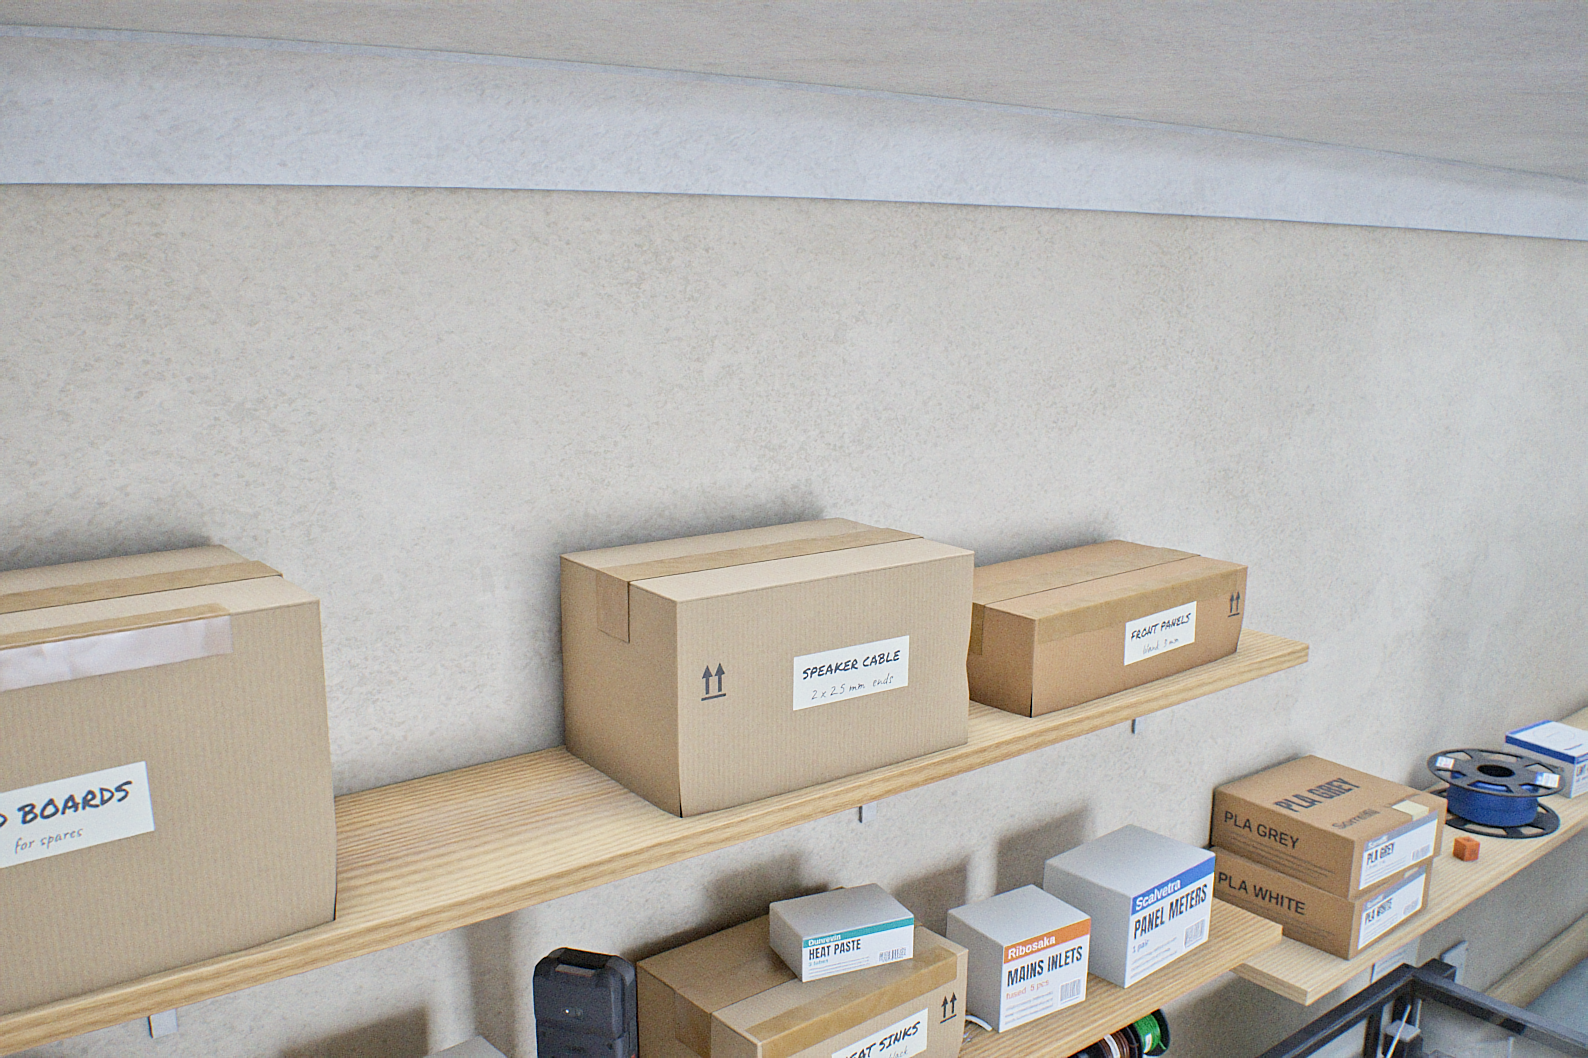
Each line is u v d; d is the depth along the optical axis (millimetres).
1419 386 1921
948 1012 1208
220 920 776
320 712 797
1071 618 1216
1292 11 705
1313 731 1882
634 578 1012
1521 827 1973
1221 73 963
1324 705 1890
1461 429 2021
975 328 1355
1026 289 1391
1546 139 1358
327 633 998
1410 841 1654
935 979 1188
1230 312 1611
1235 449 1659
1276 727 1819
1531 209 2036
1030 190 1364
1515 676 2286
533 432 1077
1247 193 1582
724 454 1193
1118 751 1608
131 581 816
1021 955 1293
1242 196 1578
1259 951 1481
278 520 962
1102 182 1423
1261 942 1480
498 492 1066
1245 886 1701
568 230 1067
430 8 728
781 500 1239
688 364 1156
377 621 1020
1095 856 1448
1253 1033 1922
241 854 779
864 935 1172
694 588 986
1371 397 1841
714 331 1166
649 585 994
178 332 900
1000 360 1384
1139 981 1389
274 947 791
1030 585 1300
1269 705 1799
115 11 706
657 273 1123
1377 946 1634
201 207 896
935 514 1361
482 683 1083
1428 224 1861
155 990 747
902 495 1330
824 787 1050
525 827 970
